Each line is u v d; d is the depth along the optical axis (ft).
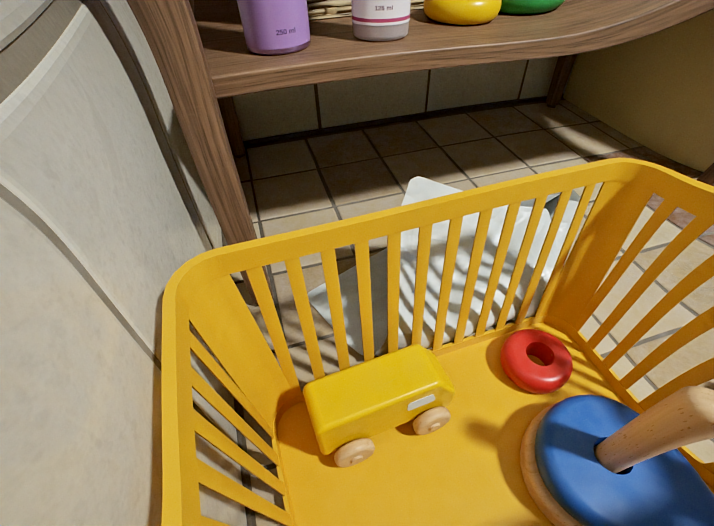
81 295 0.401
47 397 0.318
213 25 1.142
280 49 0.891
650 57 1.904
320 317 1.238
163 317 0.550
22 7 0.499
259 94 1.896
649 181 0.825
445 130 2.129
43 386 0.317
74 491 0.329
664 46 1.858
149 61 0.949
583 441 0.816
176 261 0.802
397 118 2.211
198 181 1.278
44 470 0.307
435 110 2.266
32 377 0.309
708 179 1.594
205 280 0.651
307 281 1.351
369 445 0.862
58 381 0.333
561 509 0.787
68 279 0.383
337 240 0.704
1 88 0.401
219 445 0.552
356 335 1.177
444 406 0.953
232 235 1.017
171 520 0.370
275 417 0.965
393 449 0.936
